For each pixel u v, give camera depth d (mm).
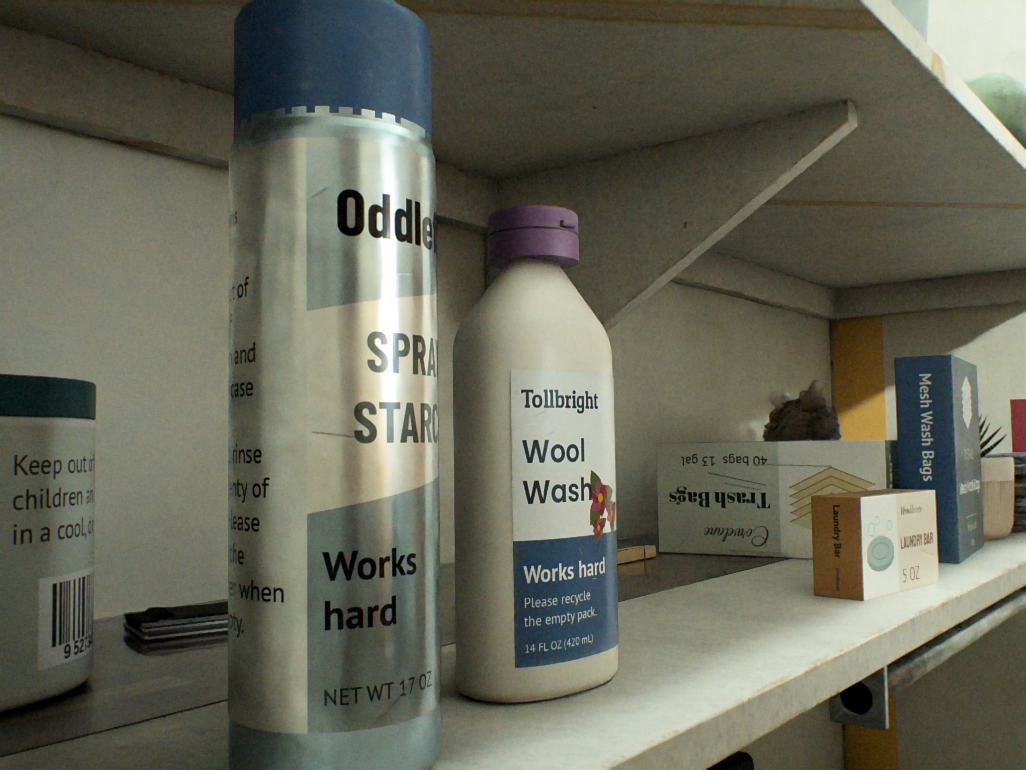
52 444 389
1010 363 1396
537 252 398
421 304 301
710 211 747
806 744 1415
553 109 694
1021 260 1310
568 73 627
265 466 283
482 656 376
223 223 671
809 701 429
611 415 418
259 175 289
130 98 599
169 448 630
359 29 291
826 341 1552
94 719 361
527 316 387
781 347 1411
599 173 812
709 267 1200
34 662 378
